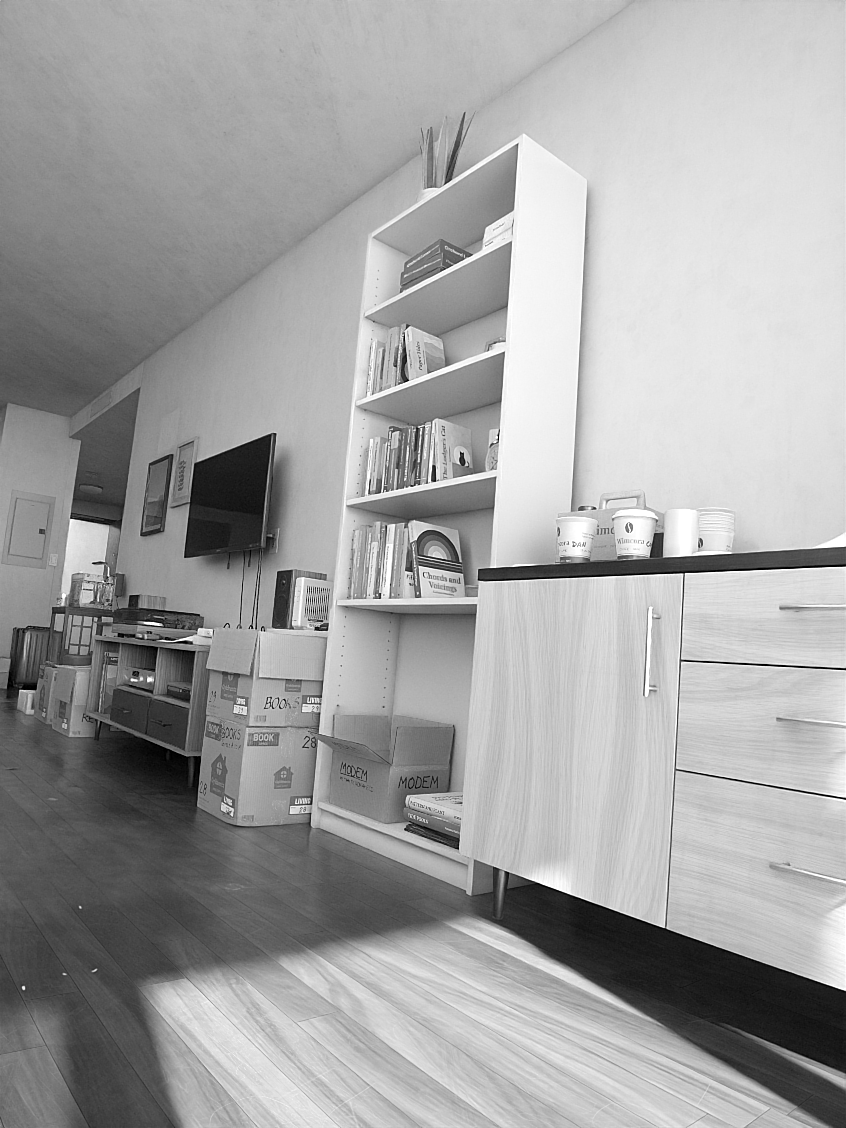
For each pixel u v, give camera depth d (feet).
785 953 3.574
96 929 4.473
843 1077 3.345
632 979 4.399
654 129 6.732
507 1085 3.155
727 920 3.827
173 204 11.341
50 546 22.860
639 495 5.763
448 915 5.327
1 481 22.026
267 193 10.906
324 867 6.281
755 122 5.915
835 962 3.390
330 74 8.463
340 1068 3.190
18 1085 2.806
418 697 8.044
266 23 7.771
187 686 9.649
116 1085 2.891
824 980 3.414
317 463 10.704
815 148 5.484
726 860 3.882
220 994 3.790
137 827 7.020
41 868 5.514
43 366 18.903
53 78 8.741
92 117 9.429
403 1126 2.806
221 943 4.461
